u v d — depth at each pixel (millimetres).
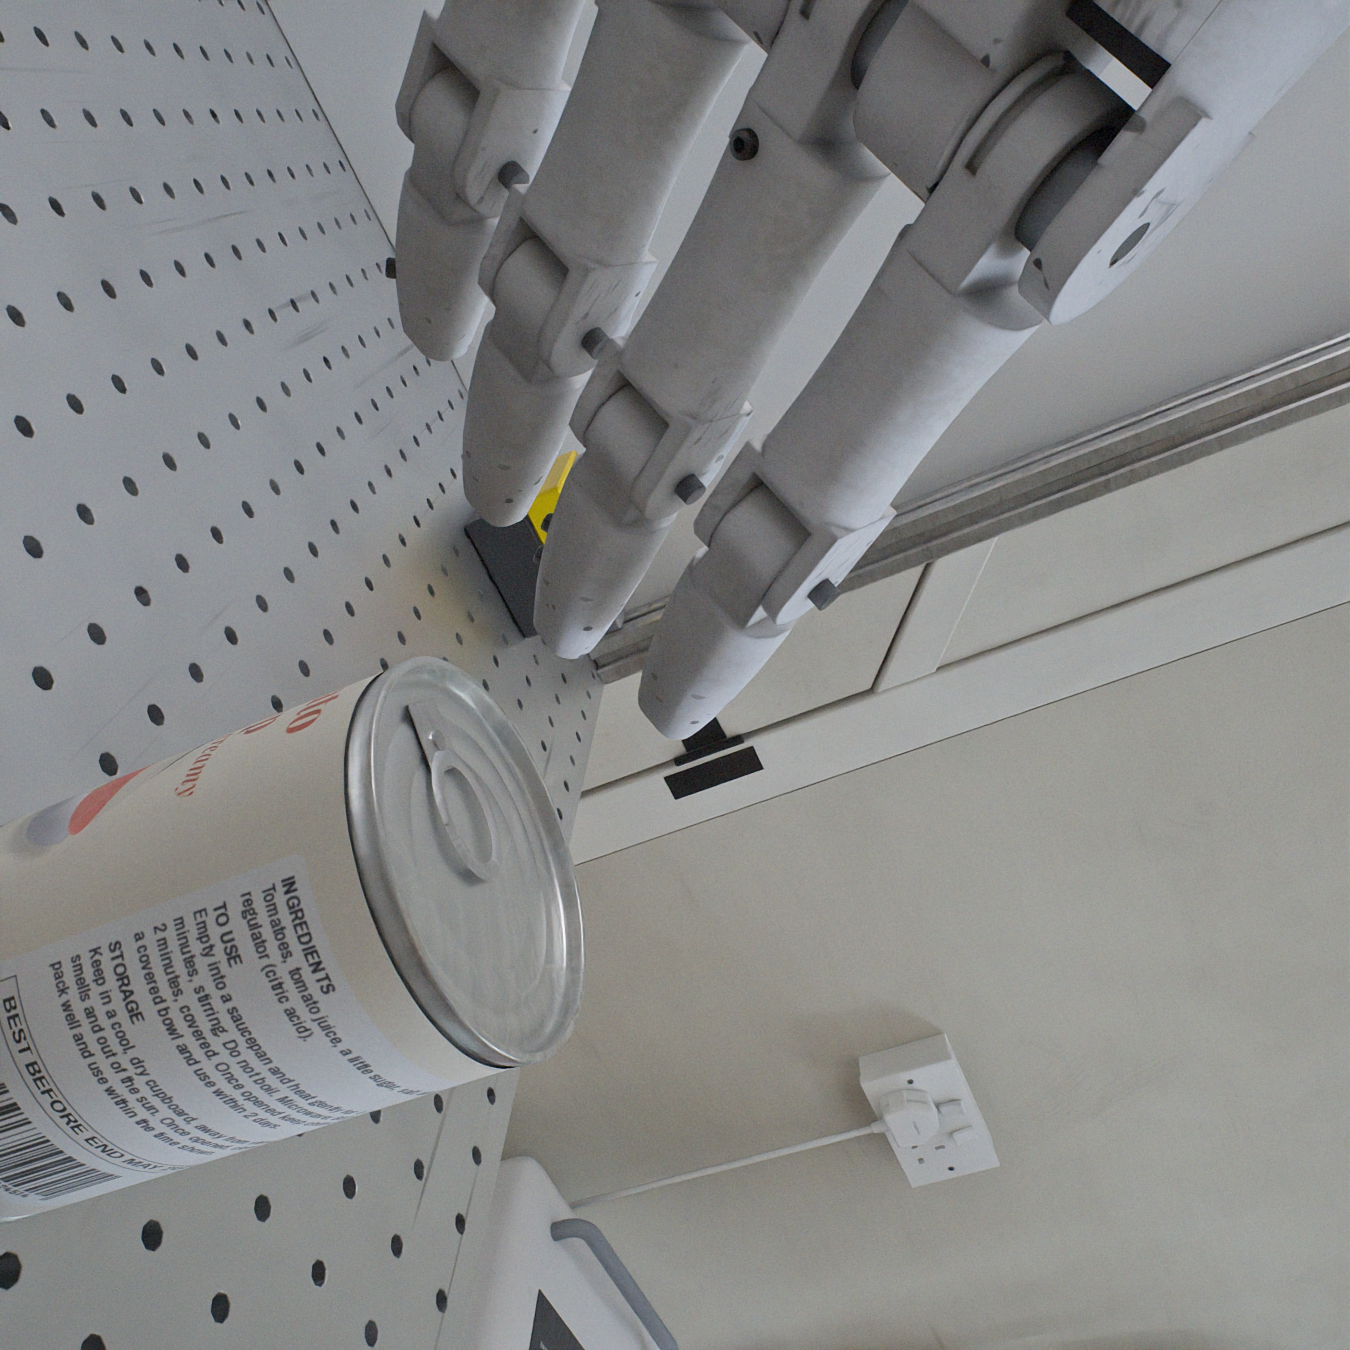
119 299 347
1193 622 849
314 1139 295
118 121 384
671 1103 1098
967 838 945
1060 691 879
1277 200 580
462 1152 360
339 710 181
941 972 1011
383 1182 316
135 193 380
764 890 978
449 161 127
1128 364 620
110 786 199
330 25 560
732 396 118
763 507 117
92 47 384
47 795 252
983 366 98
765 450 113
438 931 177
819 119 97
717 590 125
